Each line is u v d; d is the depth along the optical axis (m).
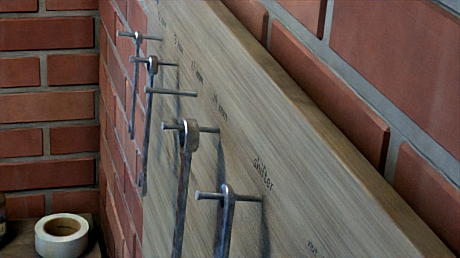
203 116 0.801
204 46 0.780
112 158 1.662
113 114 1.604
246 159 0.672
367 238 0.459
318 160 0.522
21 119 1.793
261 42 0.708
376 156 0.509
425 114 0.449
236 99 0.689
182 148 0.740
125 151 1.492
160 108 1.003
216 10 0.749
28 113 1.791
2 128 1.793
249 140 0.661
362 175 0.474
